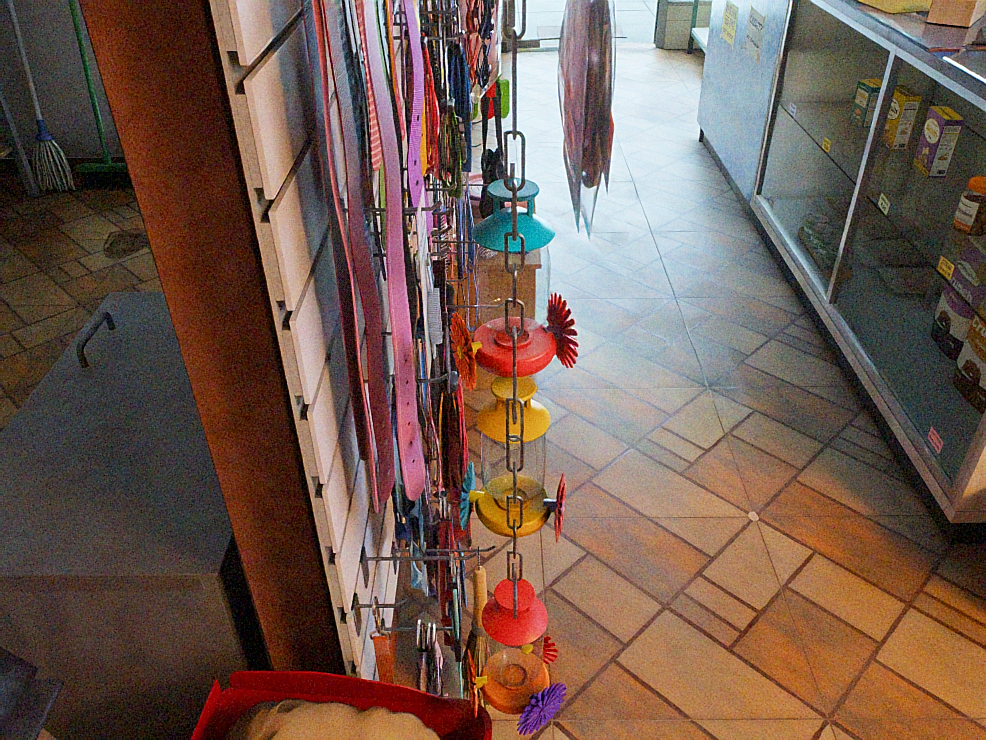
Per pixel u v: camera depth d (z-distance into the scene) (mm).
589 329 2560
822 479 1981
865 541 1815
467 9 1621
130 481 1135
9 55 3455
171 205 684
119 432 1225
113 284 2859
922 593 1694
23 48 3311
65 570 1005
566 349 751
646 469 2022
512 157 3804
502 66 5109
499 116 2303
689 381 2323
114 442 1206
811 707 1487
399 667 1572
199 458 1173
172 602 1036
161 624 1063
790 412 2198
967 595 1688
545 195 3432
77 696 1161
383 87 657
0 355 2499
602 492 1958
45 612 1050
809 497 1931
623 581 1734
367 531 1030
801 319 2586
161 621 1059
